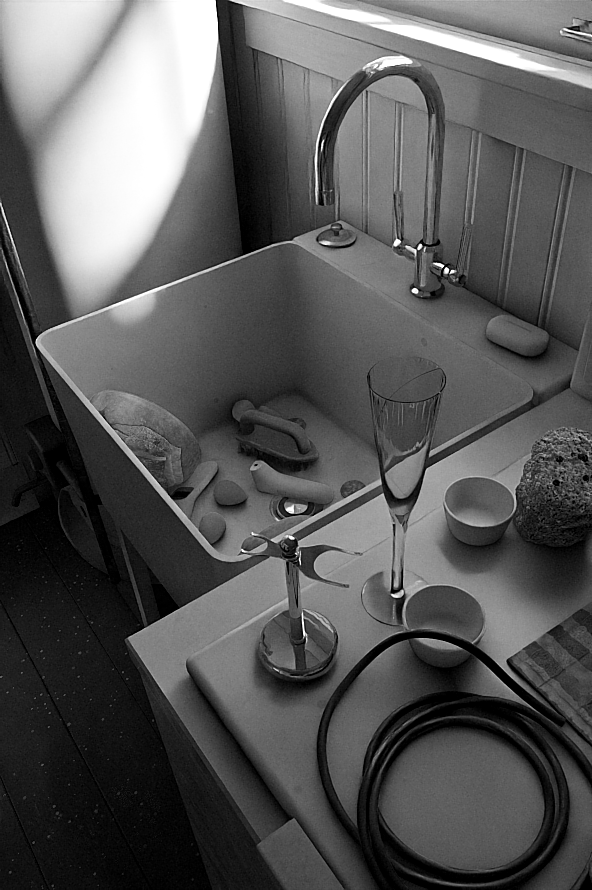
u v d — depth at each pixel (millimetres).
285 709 654
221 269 1346
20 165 1258
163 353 1360
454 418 1203
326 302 1379
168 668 718
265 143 1563
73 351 1261
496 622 705
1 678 1789
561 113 952
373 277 1284
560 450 727
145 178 1290
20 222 1336
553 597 722
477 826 575
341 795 598
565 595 723
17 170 1266
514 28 1014
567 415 947
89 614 1909
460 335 1147
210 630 746
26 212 1315
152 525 1080
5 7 1100
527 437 922
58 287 1401
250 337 1453
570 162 970
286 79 1415
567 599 719
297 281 1430
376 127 1267
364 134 1299
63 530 1936
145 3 1148
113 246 1342
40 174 1259
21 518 2165
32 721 1704
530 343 1075
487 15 1040
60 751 1649
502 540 776
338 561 800
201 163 1352
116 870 1466
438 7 1102
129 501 1146
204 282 1339
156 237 1359
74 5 1105
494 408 1119
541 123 982
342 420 1486
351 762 617
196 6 1227
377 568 759
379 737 624
